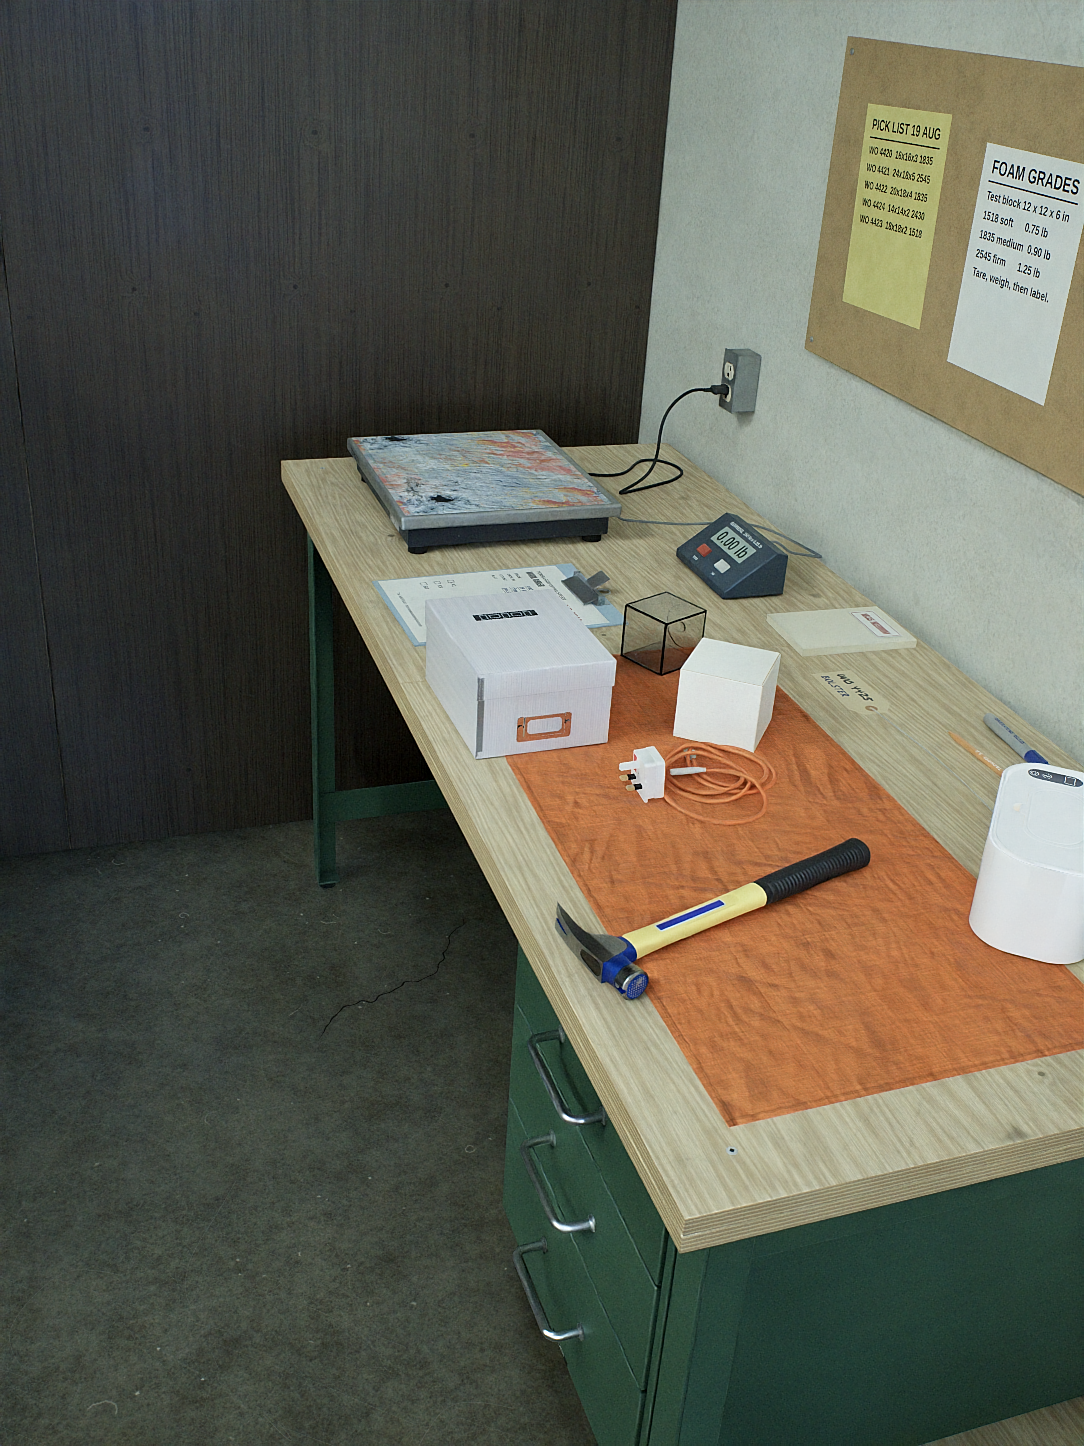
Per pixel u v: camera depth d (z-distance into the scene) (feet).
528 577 7.074
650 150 8.947
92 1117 7.735
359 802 9.637
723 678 5.532
